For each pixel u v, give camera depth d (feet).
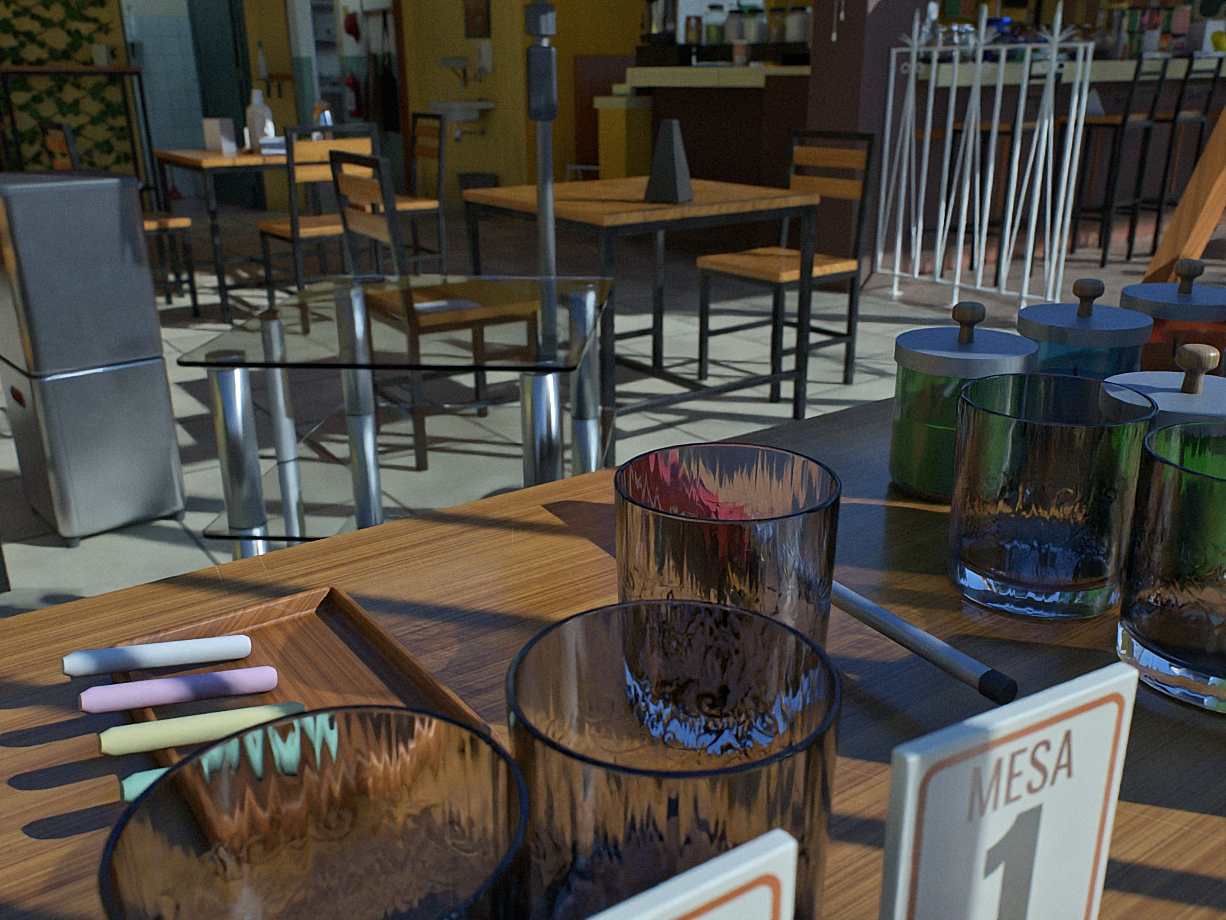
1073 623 1.627
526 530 1.968
